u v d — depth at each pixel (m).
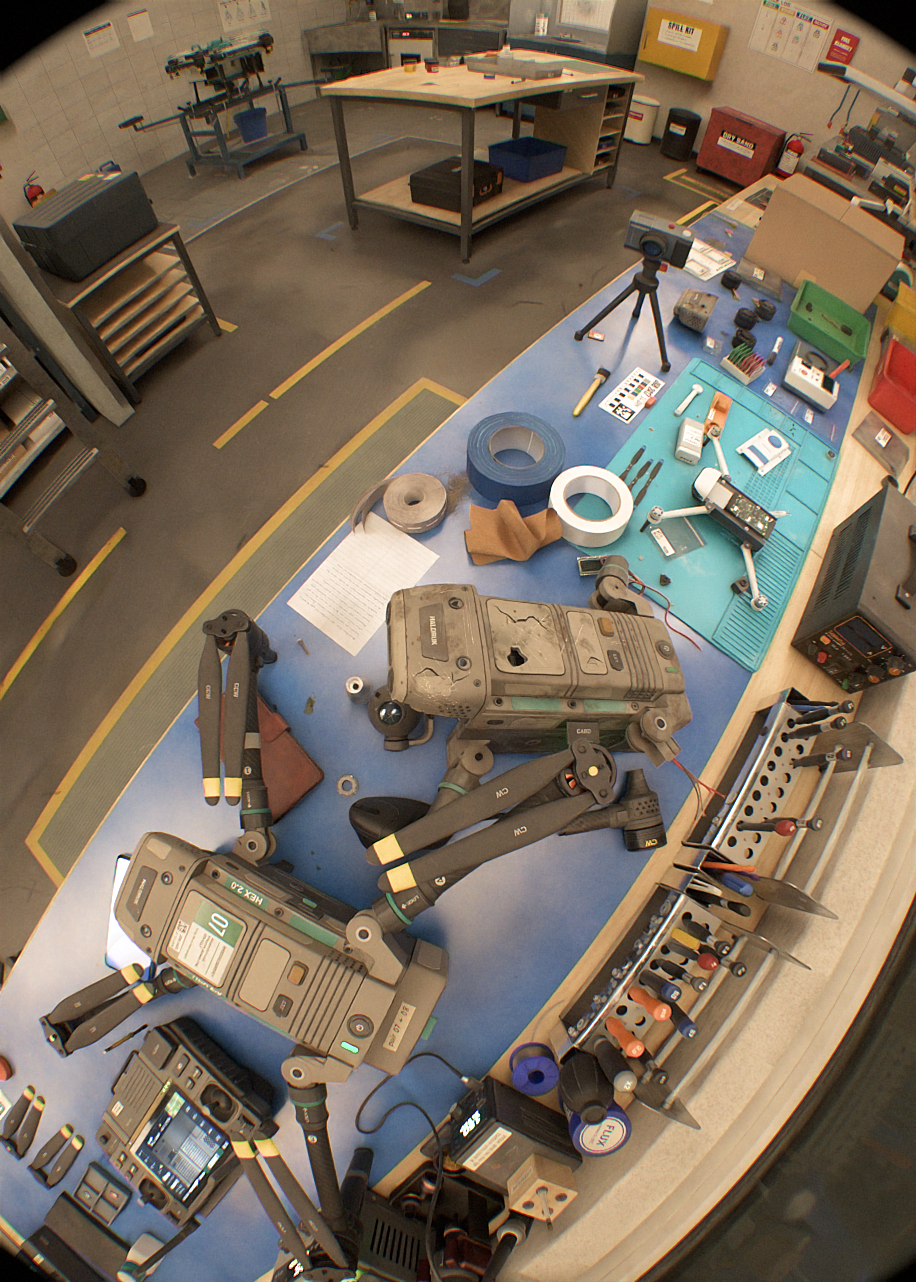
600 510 0.680
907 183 1.110
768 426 0.749
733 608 0.641
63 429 1.691
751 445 0.719
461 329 1.822
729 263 0.928
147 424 1.676
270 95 2.928
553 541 0.637
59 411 1.126
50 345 1.241
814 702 0.519
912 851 0.425
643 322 0.823
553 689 0.410
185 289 1.554
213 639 0.480
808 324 0.807
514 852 0.550
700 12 1.512
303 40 2.542
